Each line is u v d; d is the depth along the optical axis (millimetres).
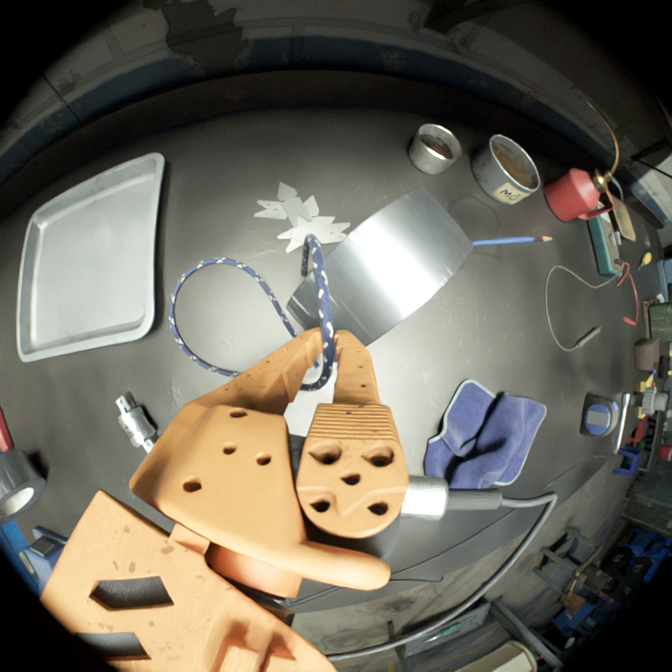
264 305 232
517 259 286
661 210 380
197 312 221
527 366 282
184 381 217
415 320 256
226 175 229
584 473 314
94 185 181
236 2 84
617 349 341
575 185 240
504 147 254
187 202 221
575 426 304
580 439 308
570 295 307
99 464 191
